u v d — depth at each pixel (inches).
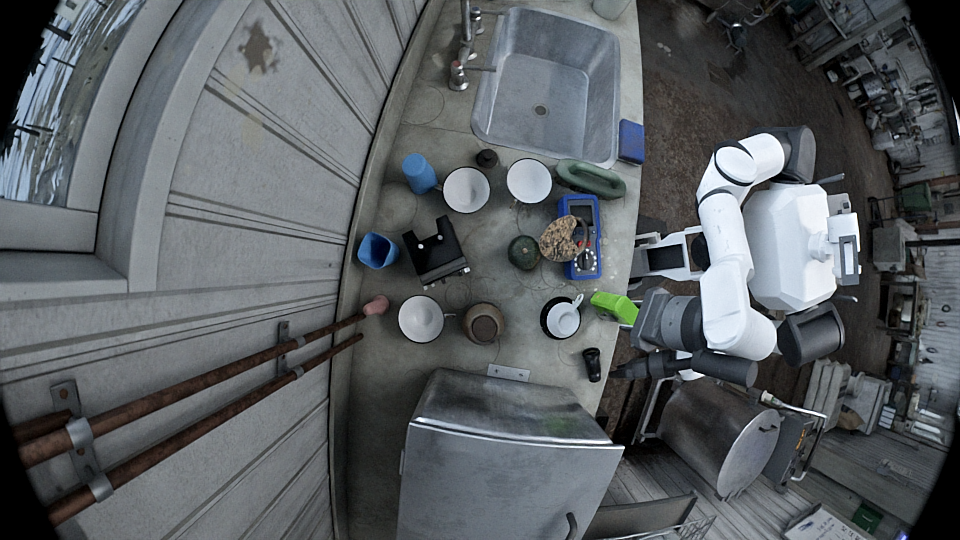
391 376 23.83
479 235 23.97
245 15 5.53
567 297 24.03
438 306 22.30
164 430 5.14
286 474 13.73
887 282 59.25
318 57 10.75
